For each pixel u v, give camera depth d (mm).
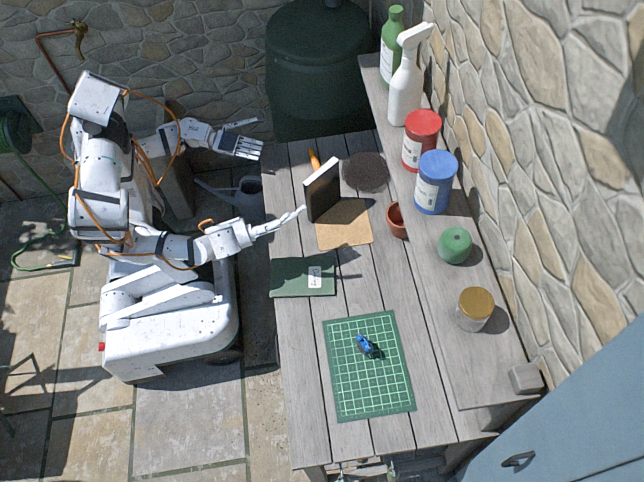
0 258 2780
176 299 2049
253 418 2221
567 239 863
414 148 1287
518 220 1051
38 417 2287
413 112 1282
